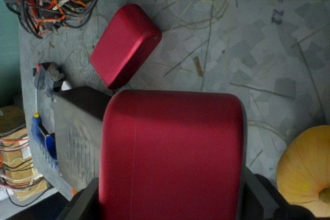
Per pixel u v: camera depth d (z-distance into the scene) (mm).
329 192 125
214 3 198
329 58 153
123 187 72
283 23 168
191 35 222
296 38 165
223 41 205
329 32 147
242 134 69
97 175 273
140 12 220
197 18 213
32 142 559
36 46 417
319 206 133
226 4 192
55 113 297
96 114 249
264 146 208
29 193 903
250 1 178
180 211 69
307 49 162
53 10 278
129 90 85
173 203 70
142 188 71
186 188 69
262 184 80
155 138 72
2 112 871
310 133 148
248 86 203
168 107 75
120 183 72
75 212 68
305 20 156
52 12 300
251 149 217
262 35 182
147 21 217
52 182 548
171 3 224
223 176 68
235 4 187
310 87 169
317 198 133
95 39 306
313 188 136
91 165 275
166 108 75
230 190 68
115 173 73
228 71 210
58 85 364
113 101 79
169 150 71
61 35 353
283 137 195
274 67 184
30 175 882
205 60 221
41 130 459
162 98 78
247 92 205
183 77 241
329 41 150
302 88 174
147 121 73
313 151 139
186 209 69
